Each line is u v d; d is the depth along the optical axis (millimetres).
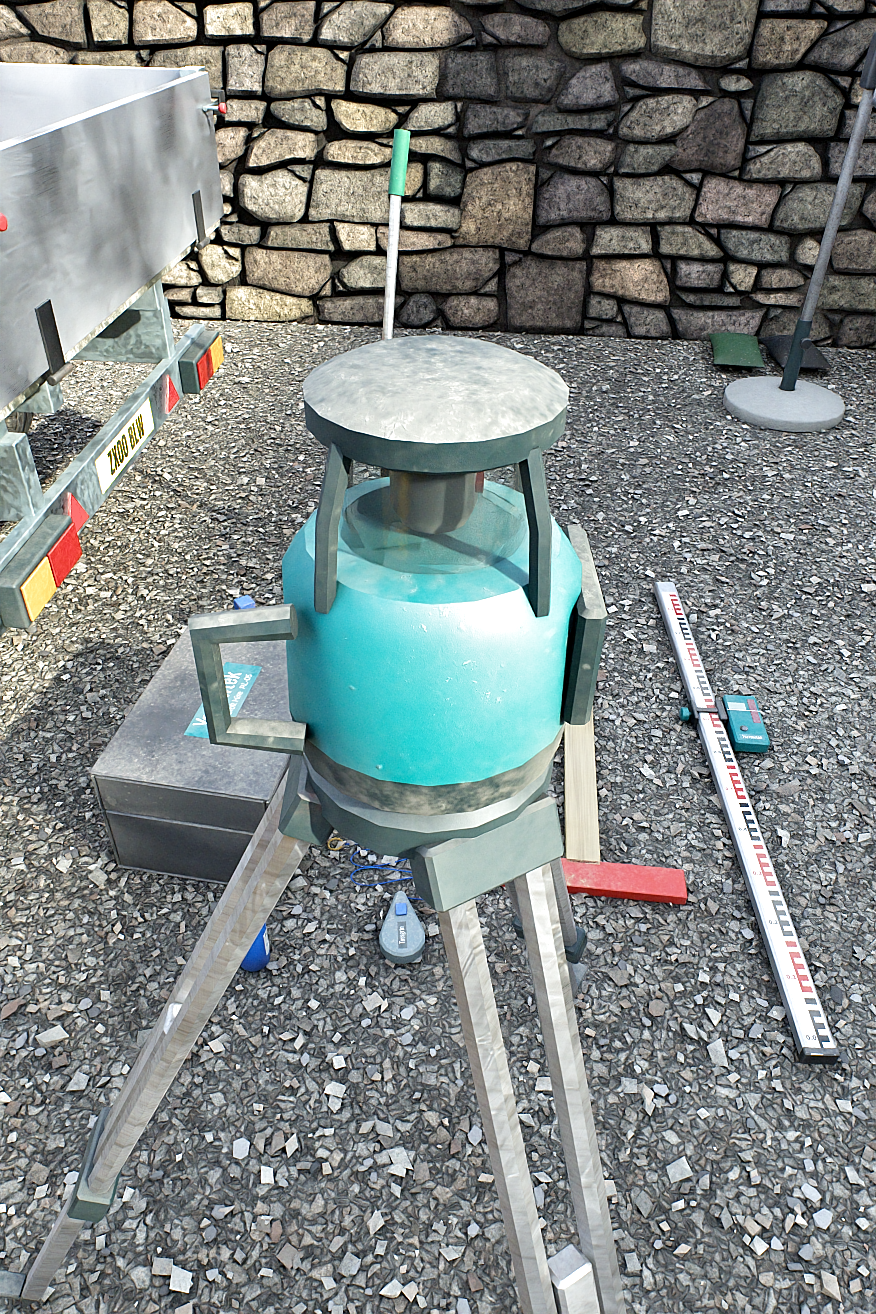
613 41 3230
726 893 1562
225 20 3280
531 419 347
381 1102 1265
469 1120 1249
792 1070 1314
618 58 3293
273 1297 1079
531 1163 1207
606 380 3462
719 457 2938
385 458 340
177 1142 1216
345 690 398
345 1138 1225
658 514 2626
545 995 502
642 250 3643
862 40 3182
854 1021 1373
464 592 377
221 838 1473
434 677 379
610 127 3415
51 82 2191
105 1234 1127
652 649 2098
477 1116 1254
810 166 3428
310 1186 1179
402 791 422
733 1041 1348
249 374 3441
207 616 388
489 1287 1092
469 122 3418
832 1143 1232
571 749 1805
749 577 2371
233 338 3752
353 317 3906
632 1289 1092
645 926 1499
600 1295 565
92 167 1547
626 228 3609
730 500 2708
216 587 2285
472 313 3867
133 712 1543
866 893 1568
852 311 3775
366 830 455
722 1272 1109
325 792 463
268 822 567
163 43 3345
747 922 1516
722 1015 1380
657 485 2767
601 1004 1390
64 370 1467
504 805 455
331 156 3525
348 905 1527
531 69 3312
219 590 2274
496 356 383
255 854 585
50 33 3352
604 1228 551
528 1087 1286
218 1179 1181
